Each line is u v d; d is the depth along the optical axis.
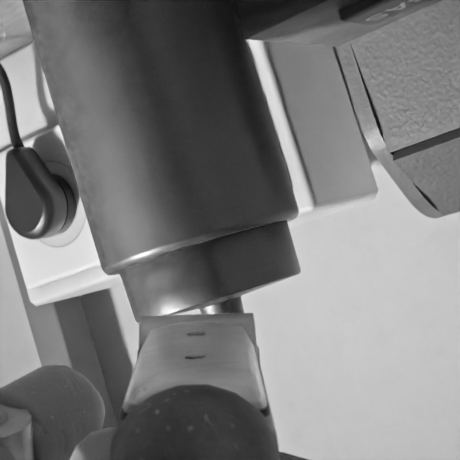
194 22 0.257
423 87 0.359
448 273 0.597
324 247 0.642
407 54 0.360
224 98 0.257
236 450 0.086
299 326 0.658
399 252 0.614
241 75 0.264
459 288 0.595
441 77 0.355
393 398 0.626
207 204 0.250
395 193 0.611
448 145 0.360
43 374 0.180
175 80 0.253
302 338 0.658
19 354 0.806
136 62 0.253
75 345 0.717
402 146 0.366
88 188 0.264
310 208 0.513
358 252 0.629
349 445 0.646
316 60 0.557
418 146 0.367
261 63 0.518
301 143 0.517
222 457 0.086
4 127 0.625
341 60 0.374
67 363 0.711
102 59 0.255
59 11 0.260
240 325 0.131
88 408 0.179
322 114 0.544
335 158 0.541
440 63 0.354
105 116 0.256
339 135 0.553
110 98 0.255
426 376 0.612
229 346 0.114
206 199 0.250
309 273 0.650
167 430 0.087
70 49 0.260
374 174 0.618
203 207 0.250
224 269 0.253
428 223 0.601
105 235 0.262
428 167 0.371
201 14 0.259
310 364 0.657
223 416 0.088
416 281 0.609
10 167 0.579
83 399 0.179
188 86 0.253
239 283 0.253
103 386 0.728
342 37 0.353
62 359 0.713
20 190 0.576
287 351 0.665
